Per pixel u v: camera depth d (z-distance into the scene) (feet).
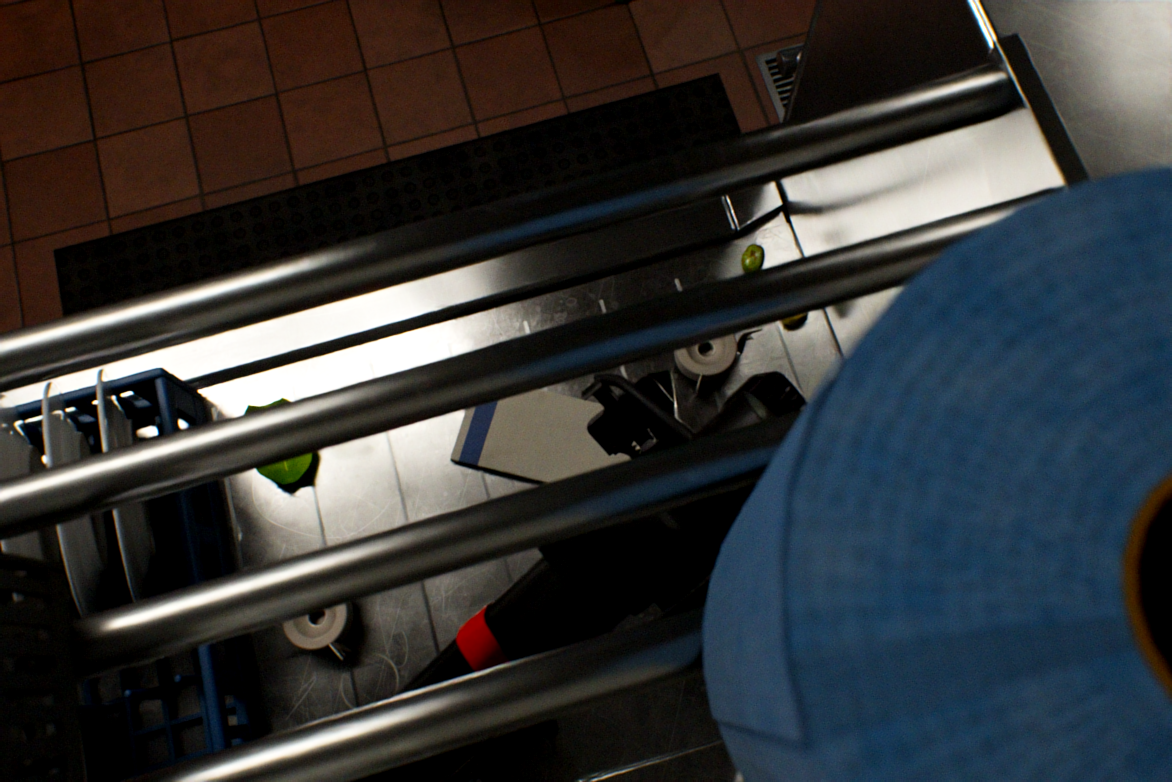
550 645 1.704
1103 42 2.042
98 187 7.155
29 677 1.163
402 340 3.664
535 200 1.438
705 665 1.202
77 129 7.305
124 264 6.946
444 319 3.683
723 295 1.382
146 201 7.108
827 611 0.613
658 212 1.477
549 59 7.341
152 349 1.431
